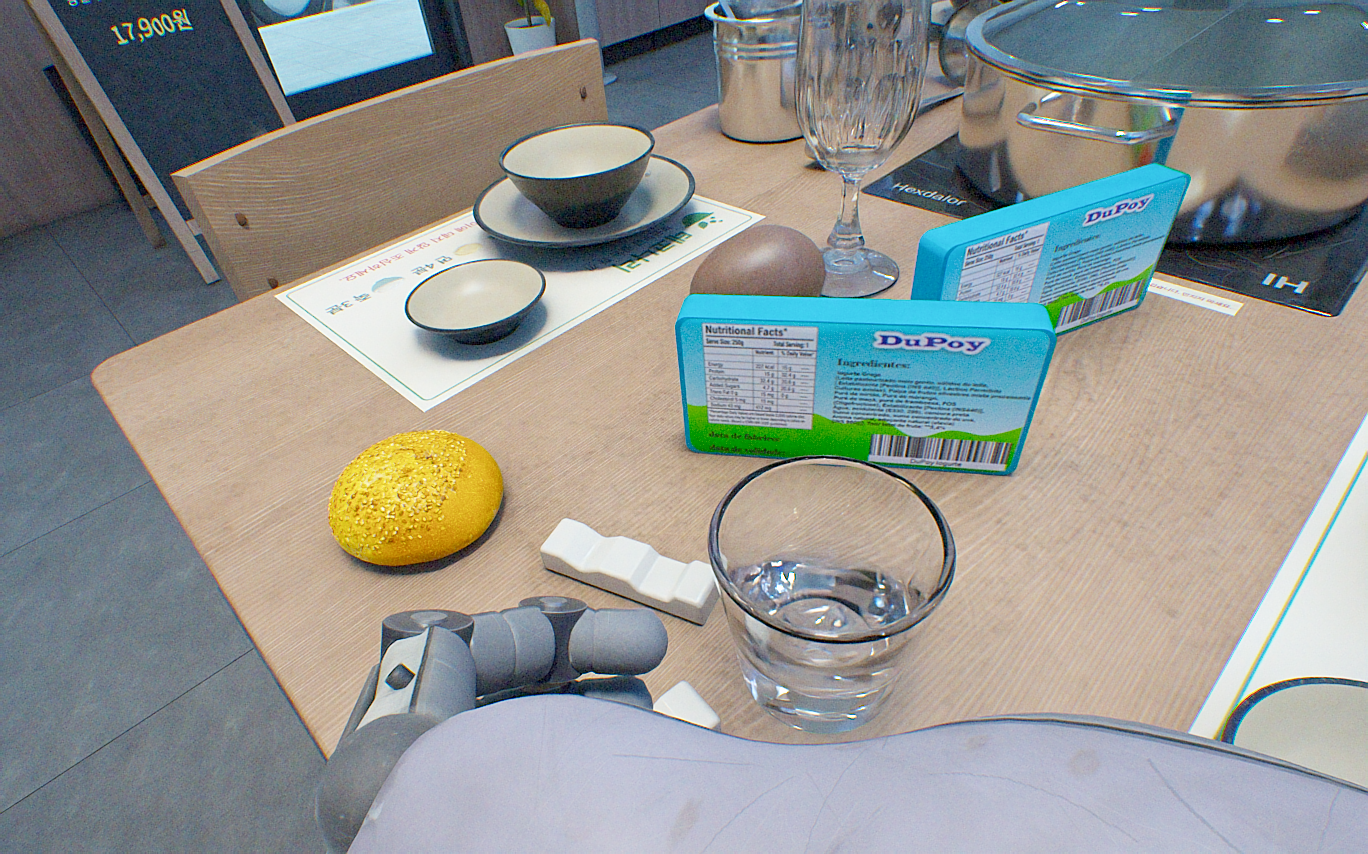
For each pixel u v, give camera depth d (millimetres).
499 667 108
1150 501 306
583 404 391
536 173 558
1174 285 426
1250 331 387
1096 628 264
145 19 1976
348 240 651
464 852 53
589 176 483
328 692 272
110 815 994
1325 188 423
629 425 374
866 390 308
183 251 2406
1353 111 392
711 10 627
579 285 489
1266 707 216
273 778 1013
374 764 64
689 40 3925
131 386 443
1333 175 418
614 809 51
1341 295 404
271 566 322
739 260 388
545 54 703
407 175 668
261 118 2211
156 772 1035
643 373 407
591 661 119
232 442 392
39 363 1935
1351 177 423
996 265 346
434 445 320
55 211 2708
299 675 278
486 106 694
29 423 1726
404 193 673
